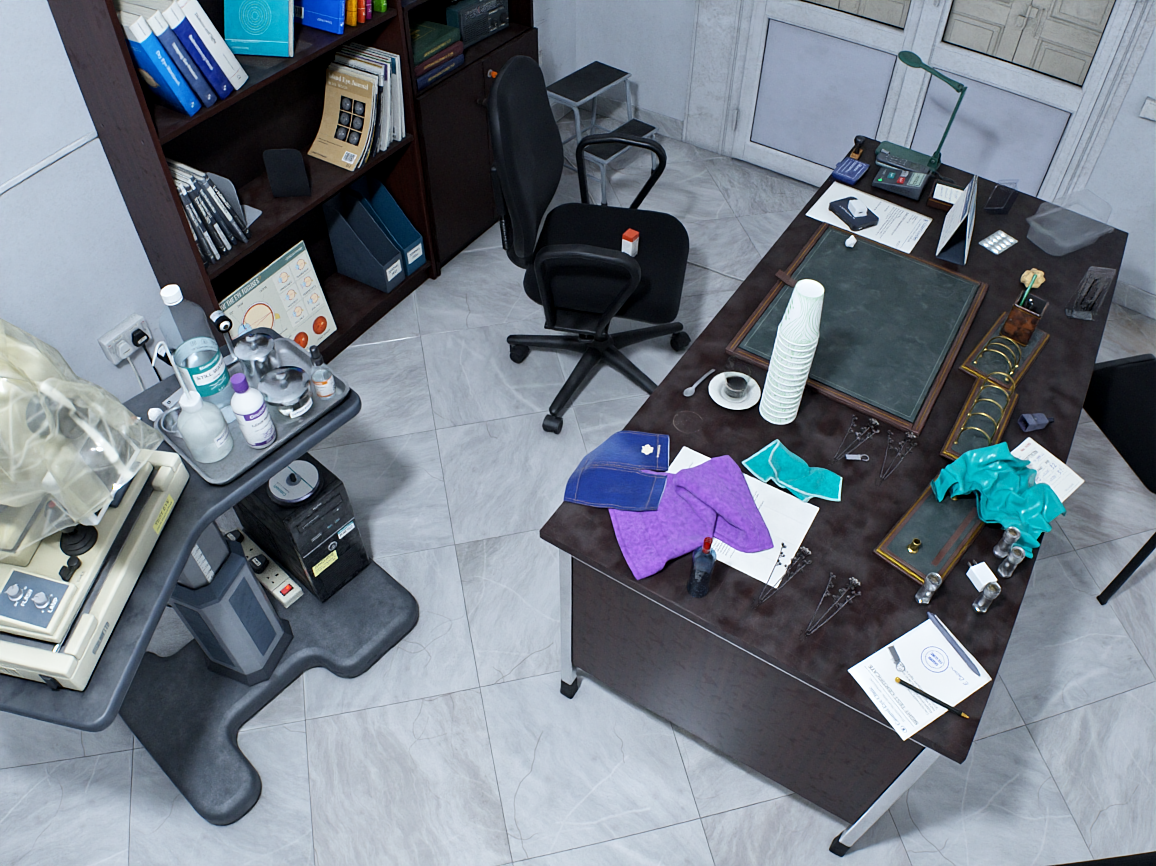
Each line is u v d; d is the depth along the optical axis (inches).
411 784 79.80
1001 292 82.18
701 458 68.01
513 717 84.40
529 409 111.29
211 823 76.62
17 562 52.89
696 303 125.20
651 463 67.35
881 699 54.80
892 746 58.18
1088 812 77.25
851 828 70.27
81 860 73.56
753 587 60.40
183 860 74.22
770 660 57.31
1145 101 105.48
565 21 147.68
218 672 83.34
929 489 65.31
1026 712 84.34
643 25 143.60
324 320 113.32
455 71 111.06
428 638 89.97
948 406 71.98
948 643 57.40
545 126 95.73
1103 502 102.04
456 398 112.46
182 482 62.07
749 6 130.46
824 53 129.16
